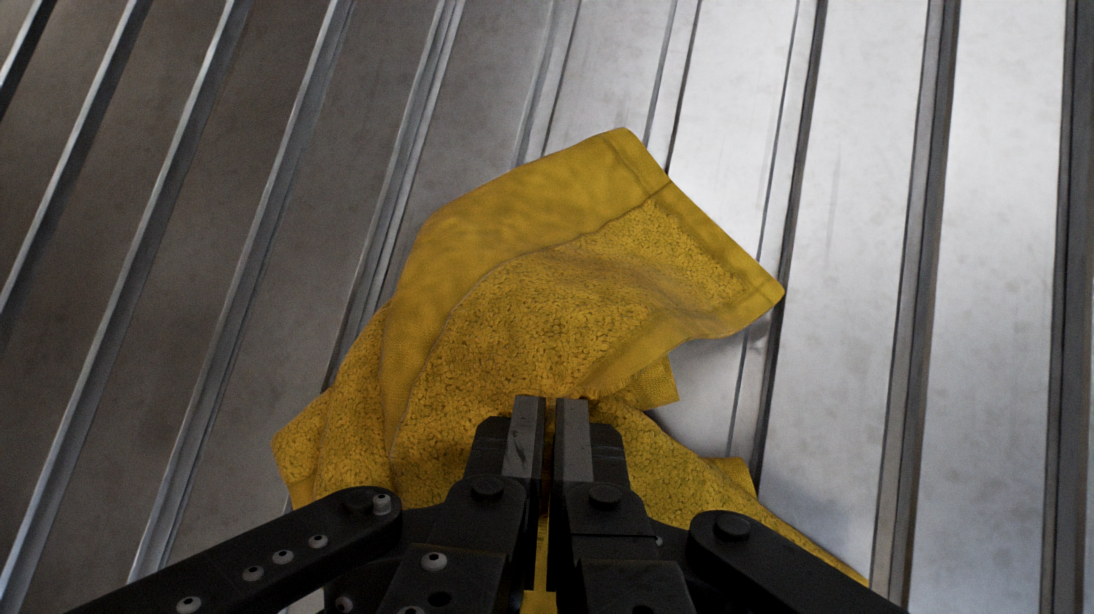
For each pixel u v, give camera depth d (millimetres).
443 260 188
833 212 220
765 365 222
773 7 243
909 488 199
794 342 211
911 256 226
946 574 189
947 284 210
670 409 210
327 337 229
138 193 254
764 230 223
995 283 208
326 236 240
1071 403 202
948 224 215
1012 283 208
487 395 161
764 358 222
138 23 284
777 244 232
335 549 90
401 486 169
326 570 89
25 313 246
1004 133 221
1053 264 208
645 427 170
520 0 257
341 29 276
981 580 188
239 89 261
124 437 228
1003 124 222
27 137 267
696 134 234
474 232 197
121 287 245
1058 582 193
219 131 257
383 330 183
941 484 195
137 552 217
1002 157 219
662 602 76
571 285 175
